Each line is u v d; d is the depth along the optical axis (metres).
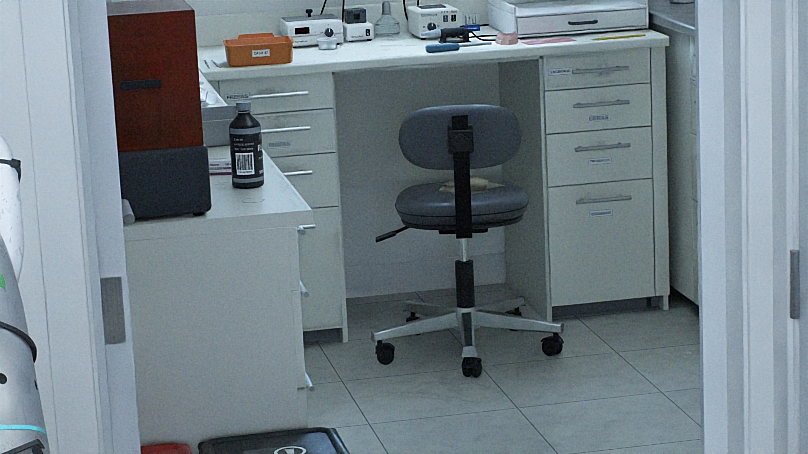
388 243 6.746
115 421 2.771
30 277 2.580
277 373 4.139
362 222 6.713
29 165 2.551
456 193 5.742
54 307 2.582
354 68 6.019
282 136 6.053
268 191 4.272
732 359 2.838
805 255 2.681
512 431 5.366
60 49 2.518
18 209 1.528
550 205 6.265
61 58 2.520
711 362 2.856
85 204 2.635
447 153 5.732
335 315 6.199
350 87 6.589
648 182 6.313
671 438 5.256
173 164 4.030
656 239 6.357
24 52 2.510
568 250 6.306
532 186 6.388
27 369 1.473
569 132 6.239
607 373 5.817
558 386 5.721
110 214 2.712
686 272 6.349
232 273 4.078
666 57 6.353
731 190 2.783
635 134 6.273
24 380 1.464
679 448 5.180
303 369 4.150
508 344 6.142
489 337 6.223
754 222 2.749
